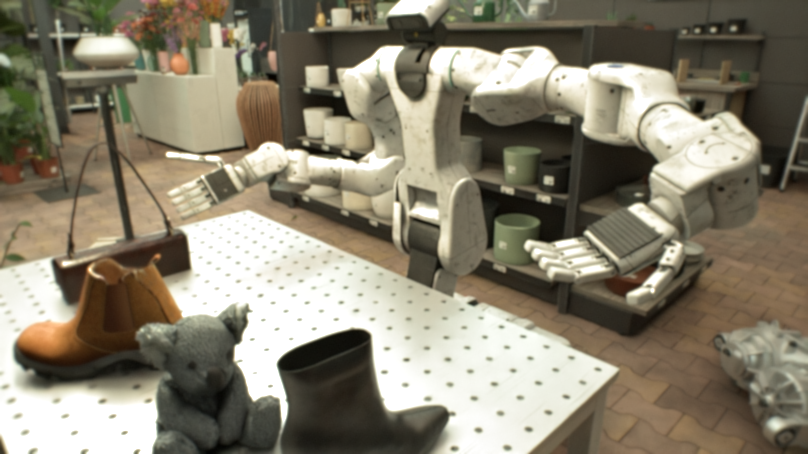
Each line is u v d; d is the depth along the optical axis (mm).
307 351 648
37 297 1168
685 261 2587
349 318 1084
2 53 5315
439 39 1224
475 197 1371
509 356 953
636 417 1867
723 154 619
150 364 907
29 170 5045
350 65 3917
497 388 866
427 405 770
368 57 3757
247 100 5584
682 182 613
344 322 1068
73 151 6324
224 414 732
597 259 642
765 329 1943
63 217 3971
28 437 754
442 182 1323
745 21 4877
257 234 1546
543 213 3021
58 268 1111
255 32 10015
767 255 3255
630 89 888
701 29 5142
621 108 924
